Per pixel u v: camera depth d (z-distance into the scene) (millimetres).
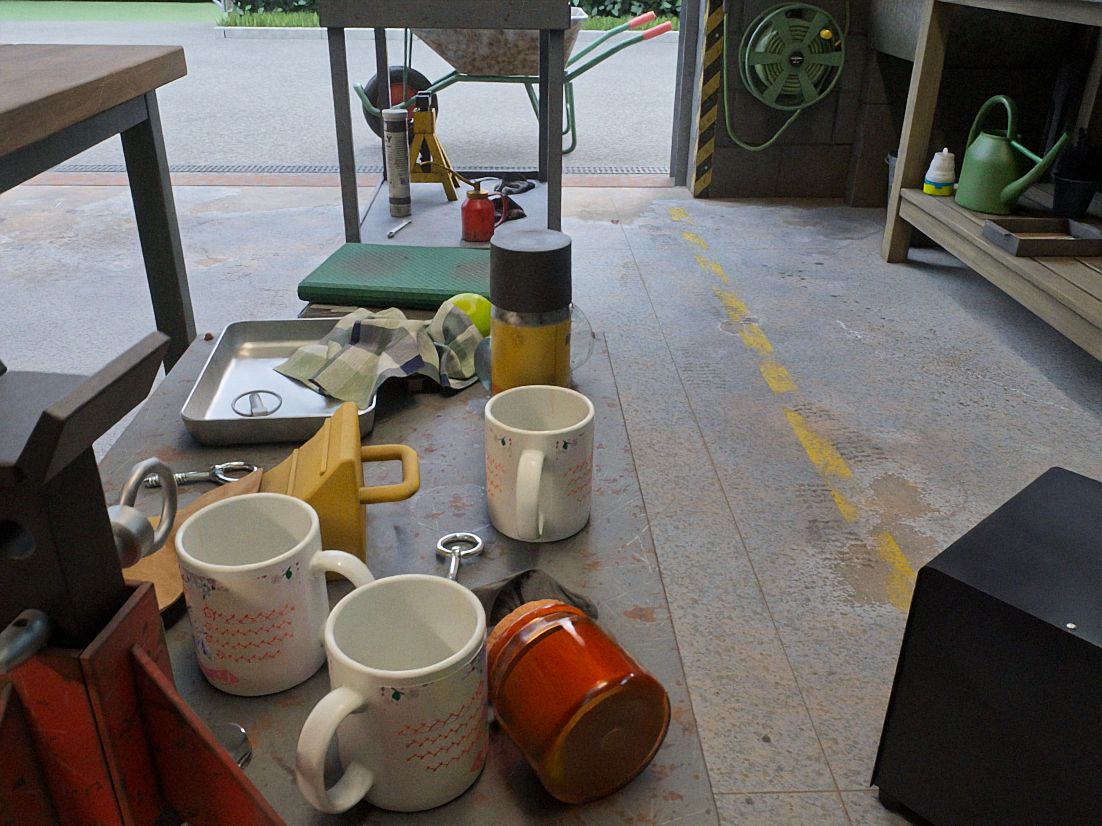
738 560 1596
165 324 1273
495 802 507
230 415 896
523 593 611
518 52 4277
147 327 2490
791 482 1826
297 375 965
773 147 3709
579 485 712
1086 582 968
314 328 1046
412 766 483
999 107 3029
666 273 2940
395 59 7720
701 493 1786
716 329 2528
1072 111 3112
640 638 626
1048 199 2844
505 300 734
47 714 325
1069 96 3128
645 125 5215
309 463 683
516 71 4348
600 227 3389
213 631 552
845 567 1582
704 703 1299
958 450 1948
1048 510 1089
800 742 1238
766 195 3793
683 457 1908
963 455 1930
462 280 1382
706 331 2515
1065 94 3150
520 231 757
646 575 687
